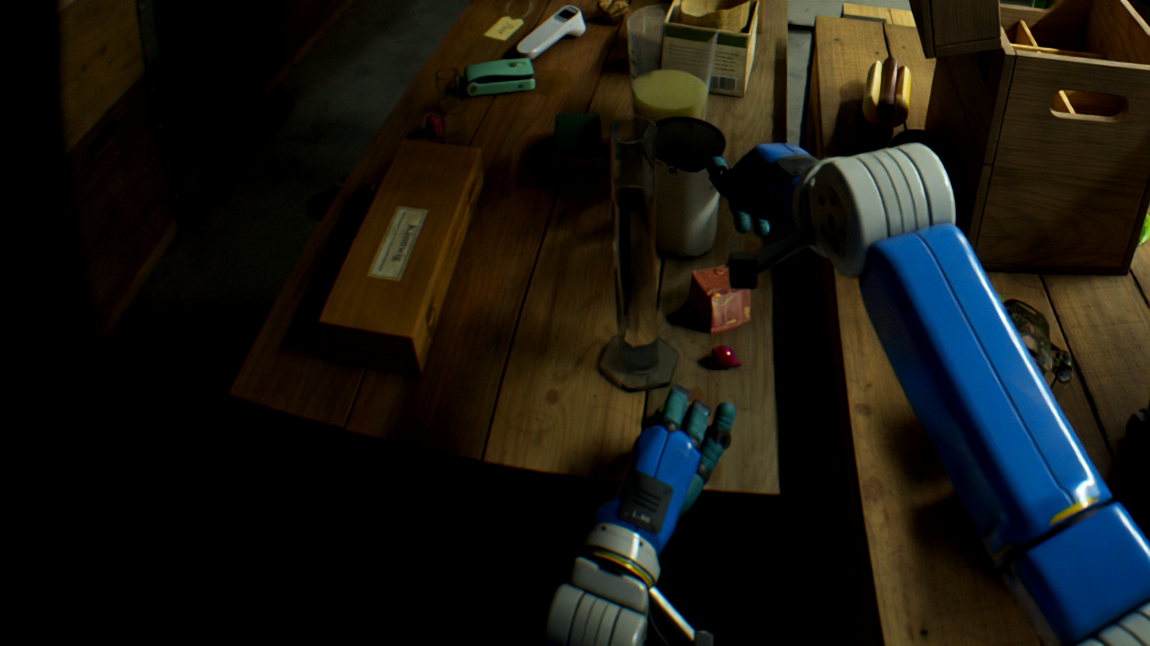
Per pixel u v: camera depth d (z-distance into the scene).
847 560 0.714
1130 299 0.986
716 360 0.808
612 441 0.685
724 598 0.796
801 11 3.456
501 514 1.084
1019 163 0.927
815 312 1.086
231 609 0.787
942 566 0.610
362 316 0.628
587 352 0.769
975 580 0.605
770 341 0.869
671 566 1.132
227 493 0.970
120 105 1.149
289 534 0.992
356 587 0.991
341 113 2.120
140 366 1.043
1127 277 1.023
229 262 1.438
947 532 0.642
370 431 0.572
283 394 0.549
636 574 0.532
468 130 1.015
